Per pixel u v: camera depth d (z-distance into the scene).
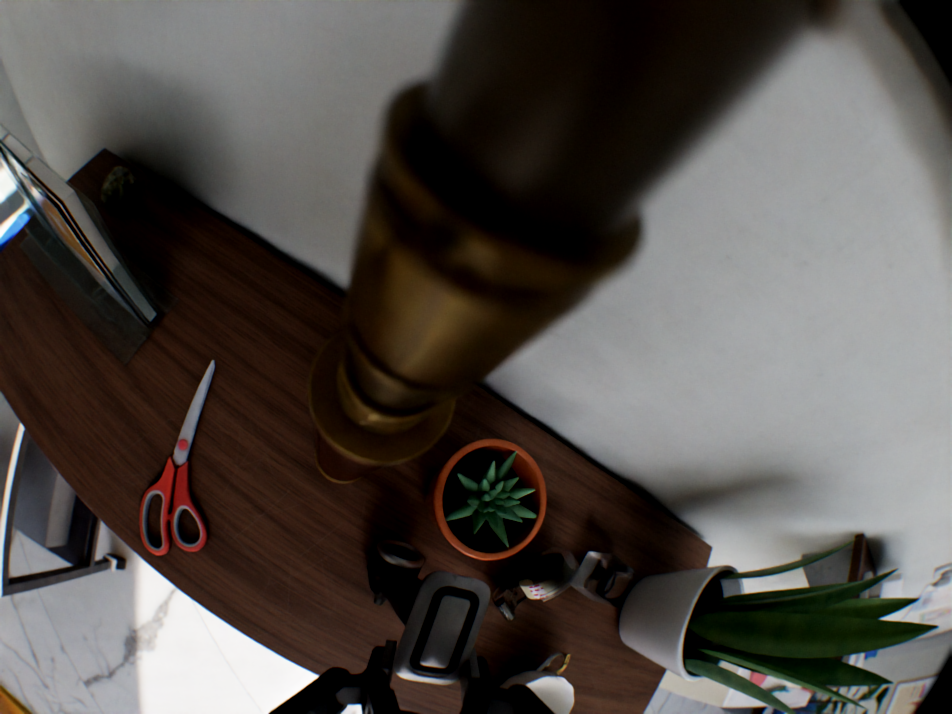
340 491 0.368
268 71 0.224
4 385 0.286
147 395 0.345
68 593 0.687
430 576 0.189
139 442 0.328
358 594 0.336
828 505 0.236
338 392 0.132
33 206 0.269
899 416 0.116
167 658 0.725
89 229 0.215
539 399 0.424
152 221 0.409
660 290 0.221
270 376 0.388
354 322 0.072
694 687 0.564
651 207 0.180
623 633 0.362
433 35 0.159
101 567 0.666
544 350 0.348
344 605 0.329
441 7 0.141
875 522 0.183
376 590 0.316
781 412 0.218
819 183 0.096
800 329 0.162
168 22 0.197
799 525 0.296
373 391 0.103
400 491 0.382
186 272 0.400
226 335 0.390
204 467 0.340
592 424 0.405
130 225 0.399
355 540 0.355
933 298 0.057
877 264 0.090
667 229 0.185
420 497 0.385
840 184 0.086
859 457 0.171
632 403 0.334
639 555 0.420
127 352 0.352
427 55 0.172
